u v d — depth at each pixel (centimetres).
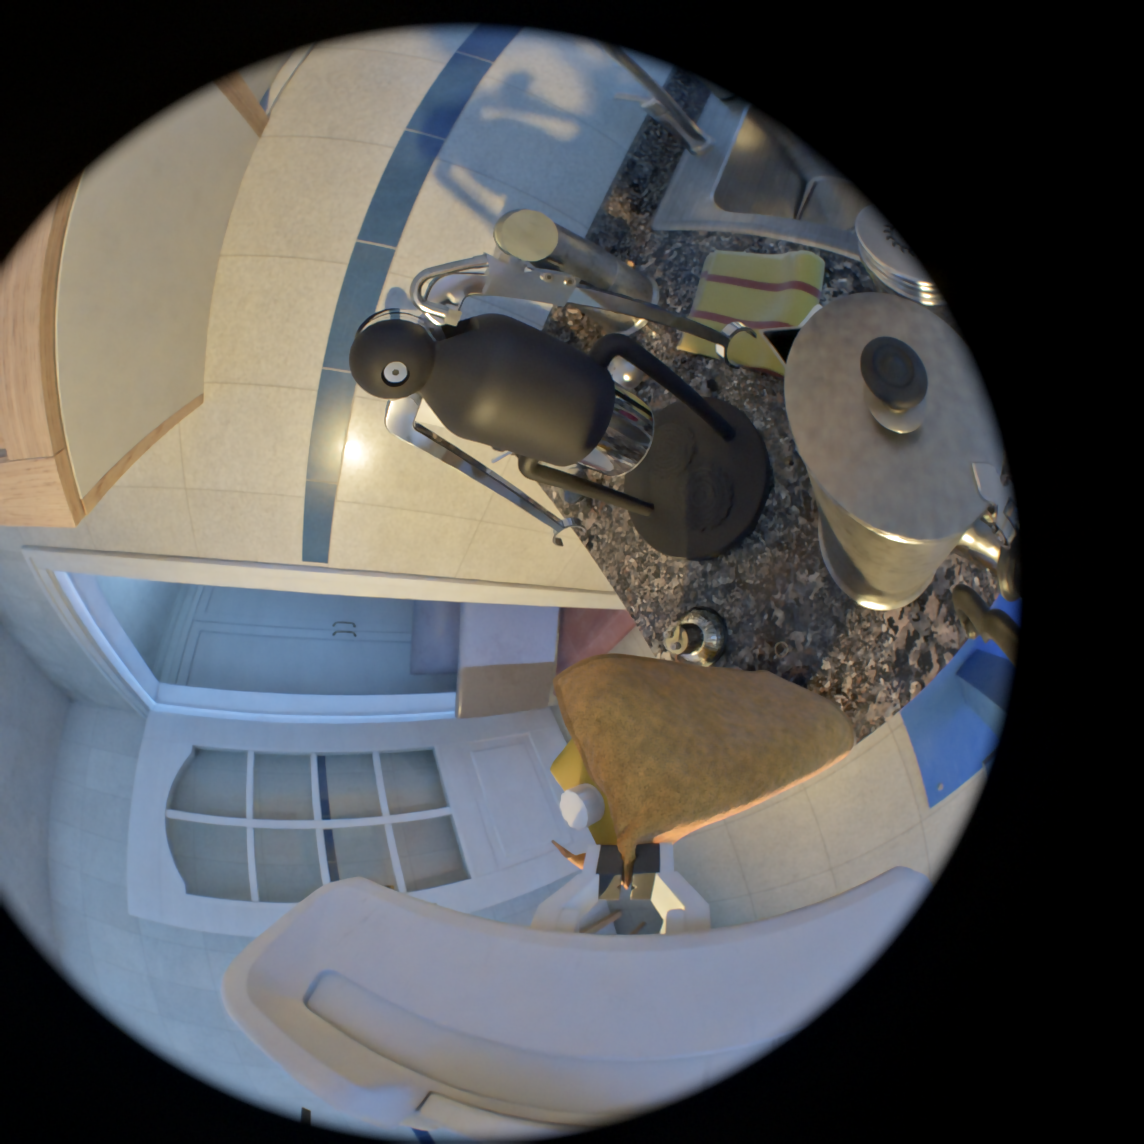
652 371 16.0
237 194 15.3
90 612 59.1
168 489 44.2
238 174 12.2
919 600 6.9
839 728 9.2
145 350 17.8
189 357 27.4
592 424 16.3
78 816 49.8
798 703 12.2
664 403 28.5
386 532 65.8
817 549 15.2
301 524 59.0
